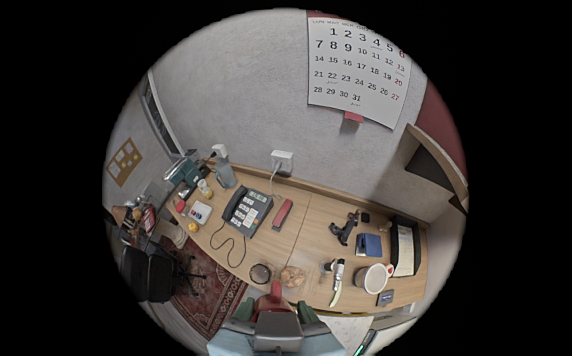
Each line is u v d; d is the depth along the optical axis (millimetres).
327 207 521
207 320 503
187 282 726
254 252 406
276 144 461
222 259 379
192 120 478
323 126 321
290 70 197
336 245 406
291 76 214
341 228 450
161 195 1460
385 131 222
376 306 189
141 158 822
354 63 111
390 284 233
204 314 555
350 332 128
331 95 222
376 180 376
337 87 195
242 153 590
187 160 510
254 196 503
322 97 238
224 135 518
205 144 646
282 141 437
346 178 450
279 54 153
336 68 147
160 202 1463
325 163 440
